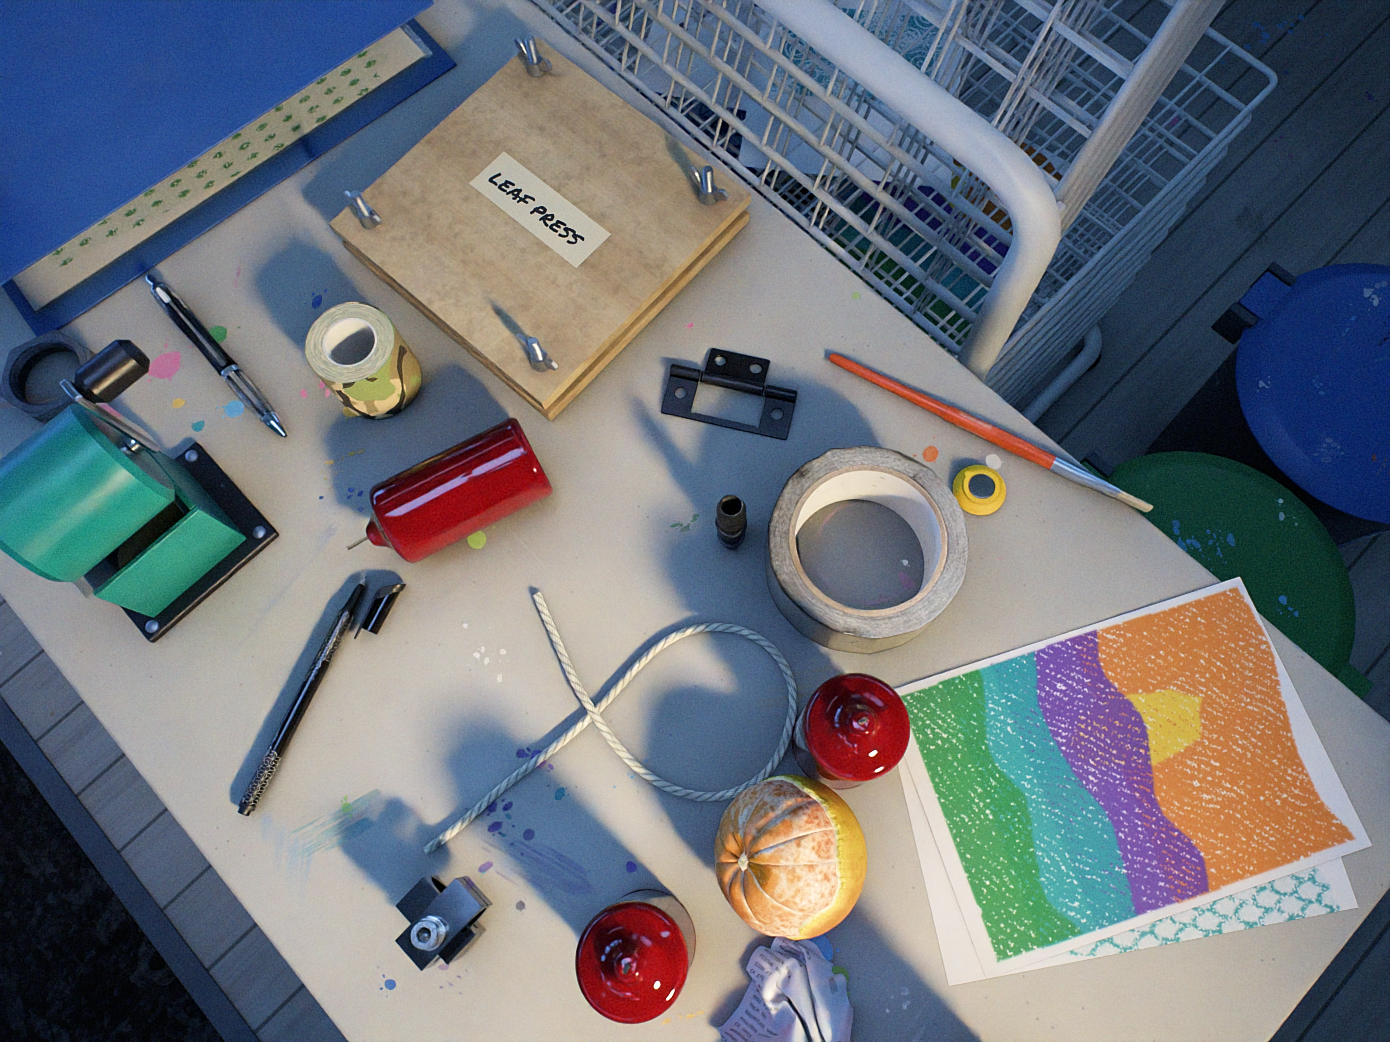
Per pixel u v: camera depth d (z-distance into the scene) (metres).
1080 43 0.530
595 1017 0.498
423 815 0.530
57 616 0.568
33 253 0.577
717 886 0.515
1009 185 0.525
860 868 0.464
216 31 0.620
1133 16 1.669
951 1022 0.493
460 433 0.594
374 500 0.533
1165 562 0.558
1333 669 0.972
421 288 0.586
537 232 0.595
